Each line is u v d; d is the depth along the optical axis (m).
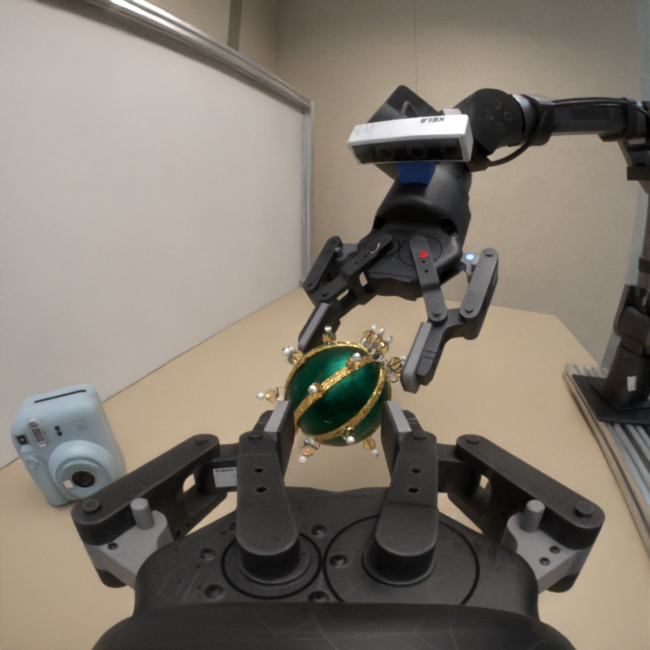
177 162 0.504
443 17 0.833
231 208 0.687
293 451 0.368
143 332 0.503
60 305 0.344
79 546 0.200
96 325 0.408
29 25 0.186
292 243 1.006
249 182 0.732
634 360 0.325
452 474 0.096
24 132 0.239
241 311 0.793
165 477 0.077
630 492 0.231
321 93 1.096
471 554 0.050
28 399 0.226
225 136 0.610
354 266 0.221
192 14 0.587
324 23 0.970
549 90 0.816
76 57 0.261
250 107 0.663
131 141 0.399
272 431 0.114
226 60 0.525
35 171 0.270
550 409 0.422
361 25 0.937
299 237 1.048
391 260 0.219
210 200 0.615
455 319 0.177
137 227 0.455
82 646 0.119
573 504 0.056
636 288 0.331
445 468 0.097
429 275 0.191
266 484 0.071
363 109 1.076
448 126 0.175
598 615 0.135
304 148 0.957
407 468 0.078
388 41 0.937
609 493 0.250
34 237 0.291
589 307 1.036
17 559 0.163
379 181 1.162
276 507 0.059
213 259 0.660
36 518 0.211
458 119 0.174
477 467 0.087
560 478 0.290
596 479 0.275
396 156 0.210
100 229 0.389
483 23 0.795
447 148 0.182
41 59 0.220
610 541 0.195
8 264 0.263
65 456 0.217
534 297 1.110
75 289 0.365
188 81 0.466
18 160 0.244
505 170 0.992
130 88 0.362
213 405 0.451
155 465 0.082
